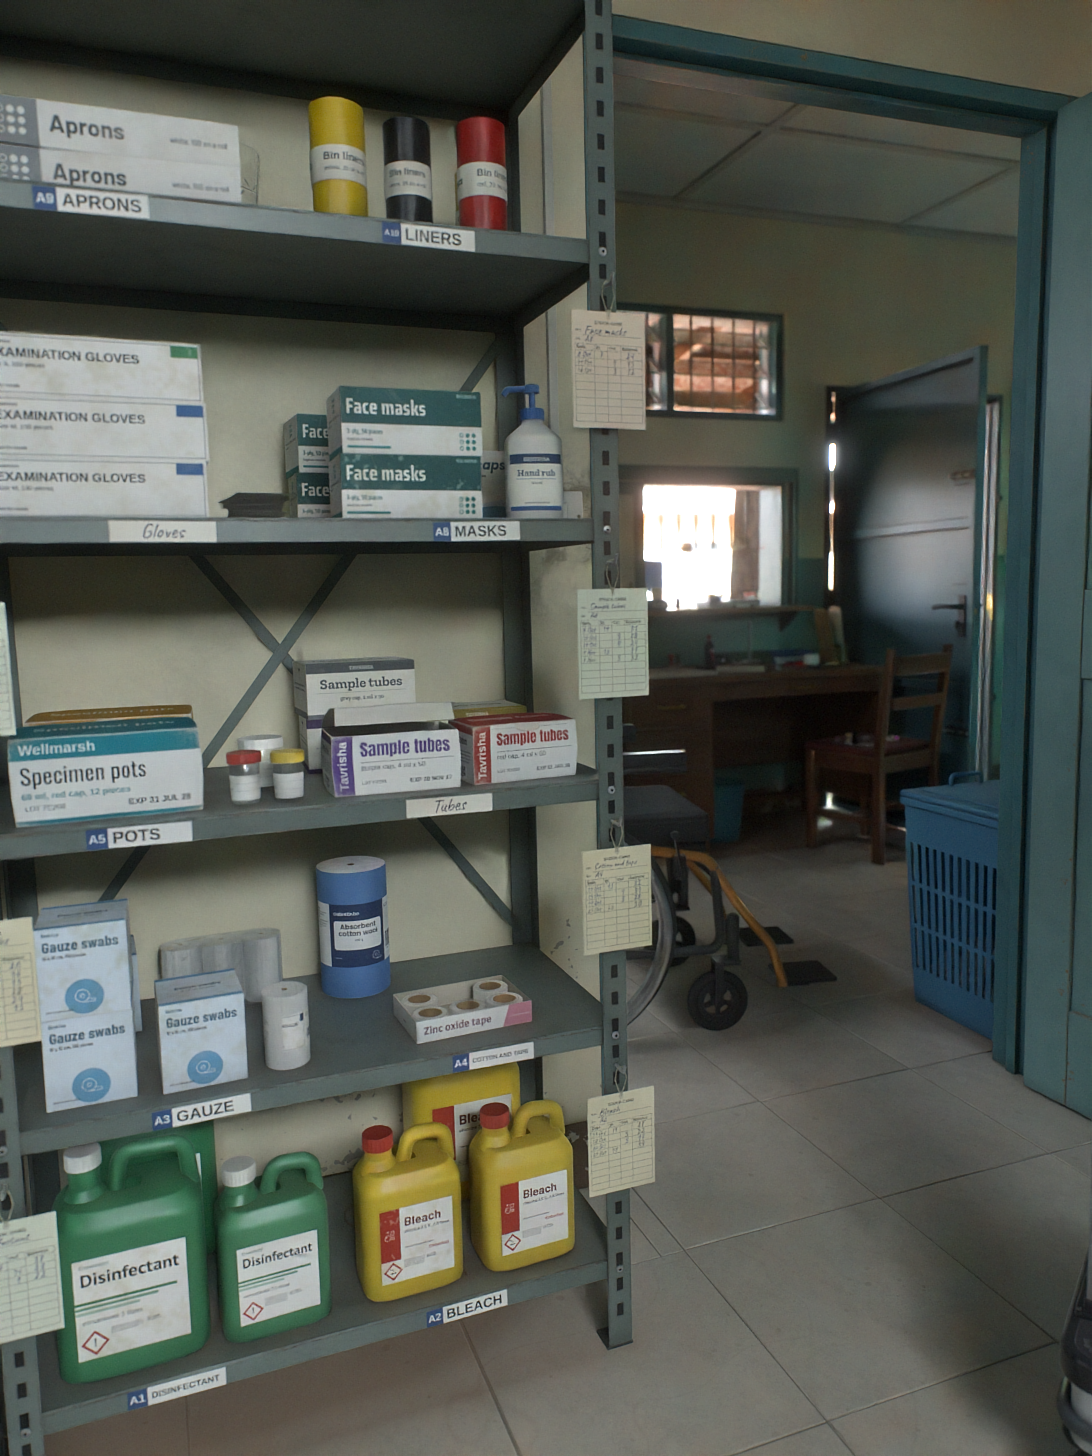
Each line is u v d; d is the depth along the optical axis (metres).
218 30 1.471
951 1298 1.686
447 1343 1.611
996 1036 2.497
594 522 1.439
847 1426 1.437
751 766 5.230
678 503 5.096
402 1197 1.481
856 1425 1.438
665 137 4.123
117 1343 1.359
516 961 1.804
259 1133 1.784
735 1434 1.427
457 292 1.616
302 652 1.724
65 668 1.602
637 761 2.542
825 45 1.942
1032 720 2.331
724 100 3.826
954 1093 2.355
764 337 5.123
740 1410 1.468
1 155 1.194
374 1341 1.457
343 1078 1.401
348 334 1.697
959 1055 2.543
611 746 1.484
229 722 1.680
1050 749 2.236
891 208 4.968
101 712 1.532
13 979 1.227
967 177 4.618
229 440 1.650
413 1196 1.487
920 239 5.250
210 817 1.305
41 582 1.578
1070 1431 1.253
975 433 4.247
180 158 1.251
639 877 1.504
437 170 1.719
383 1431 1.447
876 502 4.947
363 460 1.351
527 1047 1.492
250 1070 1.414
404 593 1.773
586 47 1.365
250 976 1.650
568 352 1.830
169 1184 1.402
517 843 1.879
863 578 5.079
